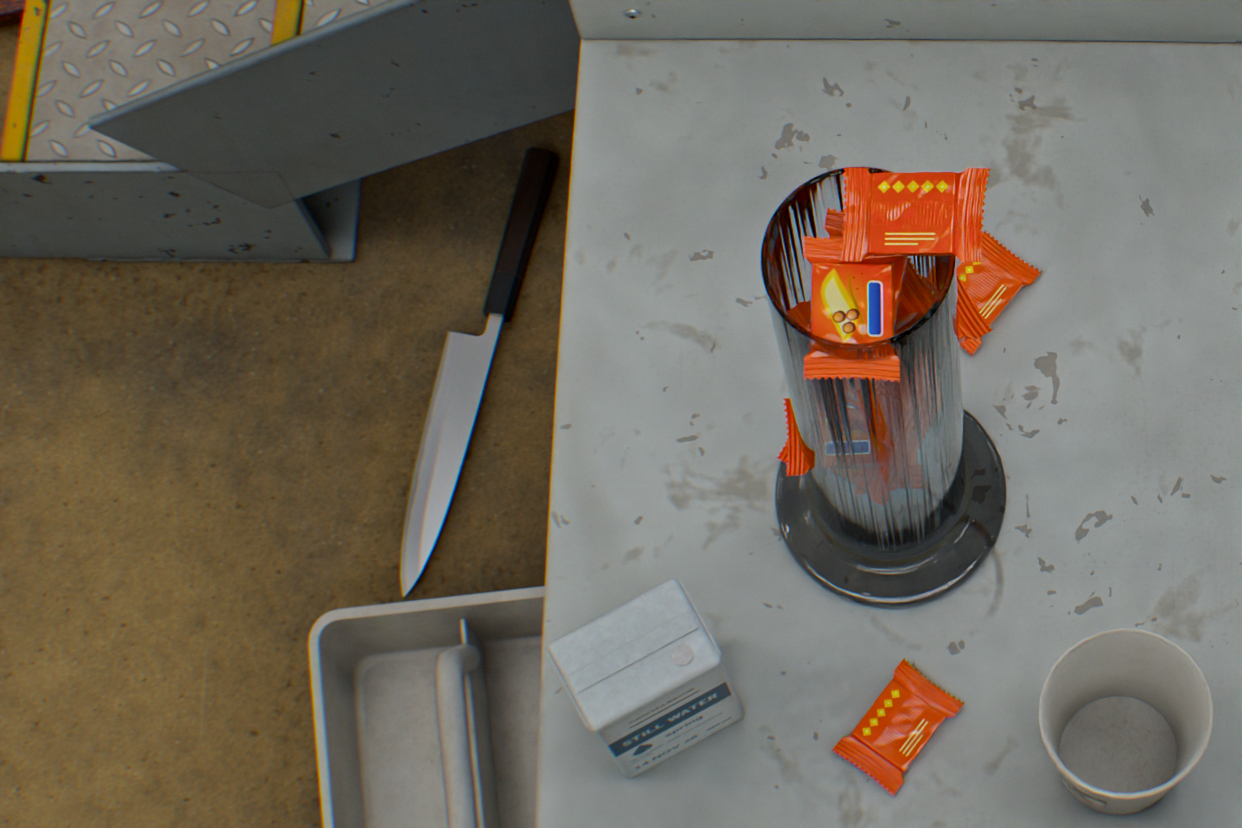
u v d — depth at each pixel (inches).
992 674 48.71
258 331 85.88
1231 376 50.84
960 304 42.20
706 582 49.08
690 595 48.98
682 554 49.24
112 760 80.73
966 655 48.81
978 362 50.74
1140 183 52.10
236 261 86.53
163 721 81.27
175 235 84.43
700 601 48.95
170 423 84.66
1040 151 52.25
